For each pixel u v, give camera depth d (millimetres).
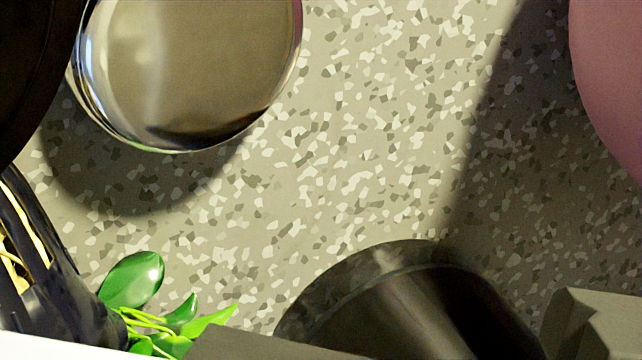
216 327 63
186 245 301
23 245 241
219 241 305
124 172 285
